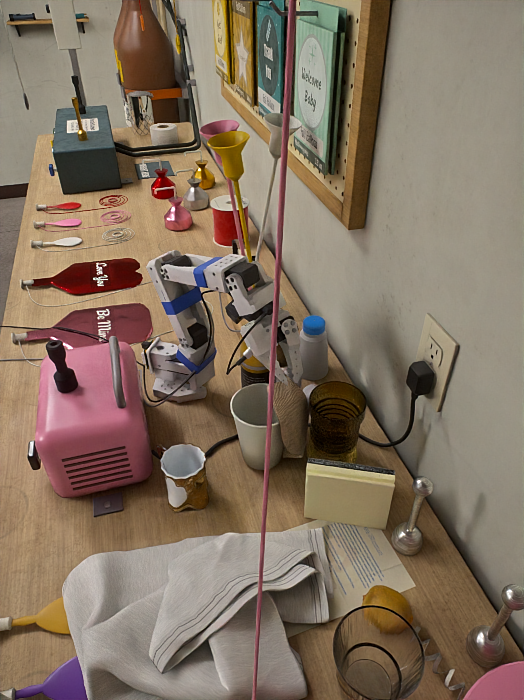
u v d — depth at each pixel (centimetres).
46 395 71.2
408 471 81.5
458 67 53.3
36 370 95.2
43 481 75.7
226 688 50.7
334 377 93.0
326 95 73.6
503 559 61.0
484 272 55.1
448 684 53.4
